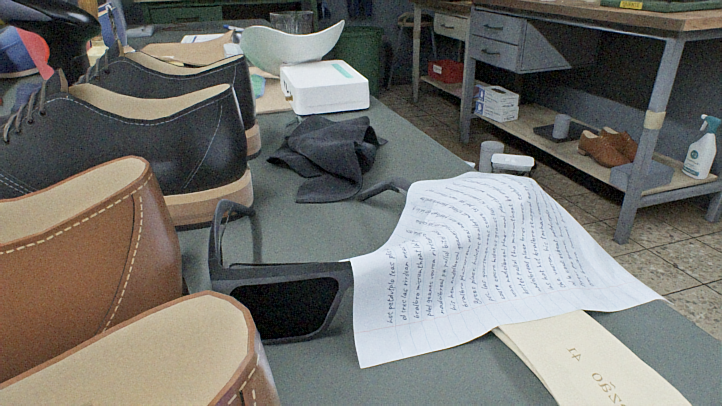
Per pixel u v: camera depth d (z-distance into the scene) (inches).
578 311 10.49
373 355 9.77
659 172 76.88
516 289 11.13
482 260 10.97
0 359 7.61
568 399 8.44
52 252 7.54
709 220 84.36
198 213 14.48
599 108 108.39
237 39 44.81
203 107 13.57
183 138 13.57
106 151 13.29
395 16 165.98
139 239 8.28
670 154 93.66
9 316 7.45
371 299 9.83
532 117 112.34
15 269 7.37
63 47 21.16
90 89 14.28
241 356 5.81
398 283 9.92
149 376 5.97
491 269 11.16
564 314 10.45
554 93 121.31
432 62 147.56
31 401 5.16
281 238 14.13
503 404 8.83
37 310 7.58
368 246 13.66
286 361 9.85
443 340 10.17
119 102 14.69
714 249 76.82
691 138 89.11
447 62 151.67
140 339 5.48
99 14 37.41
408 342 10.08
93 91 14.33
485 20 103.16
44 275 7.54
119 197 7.98
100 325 8.11
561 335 9.85
